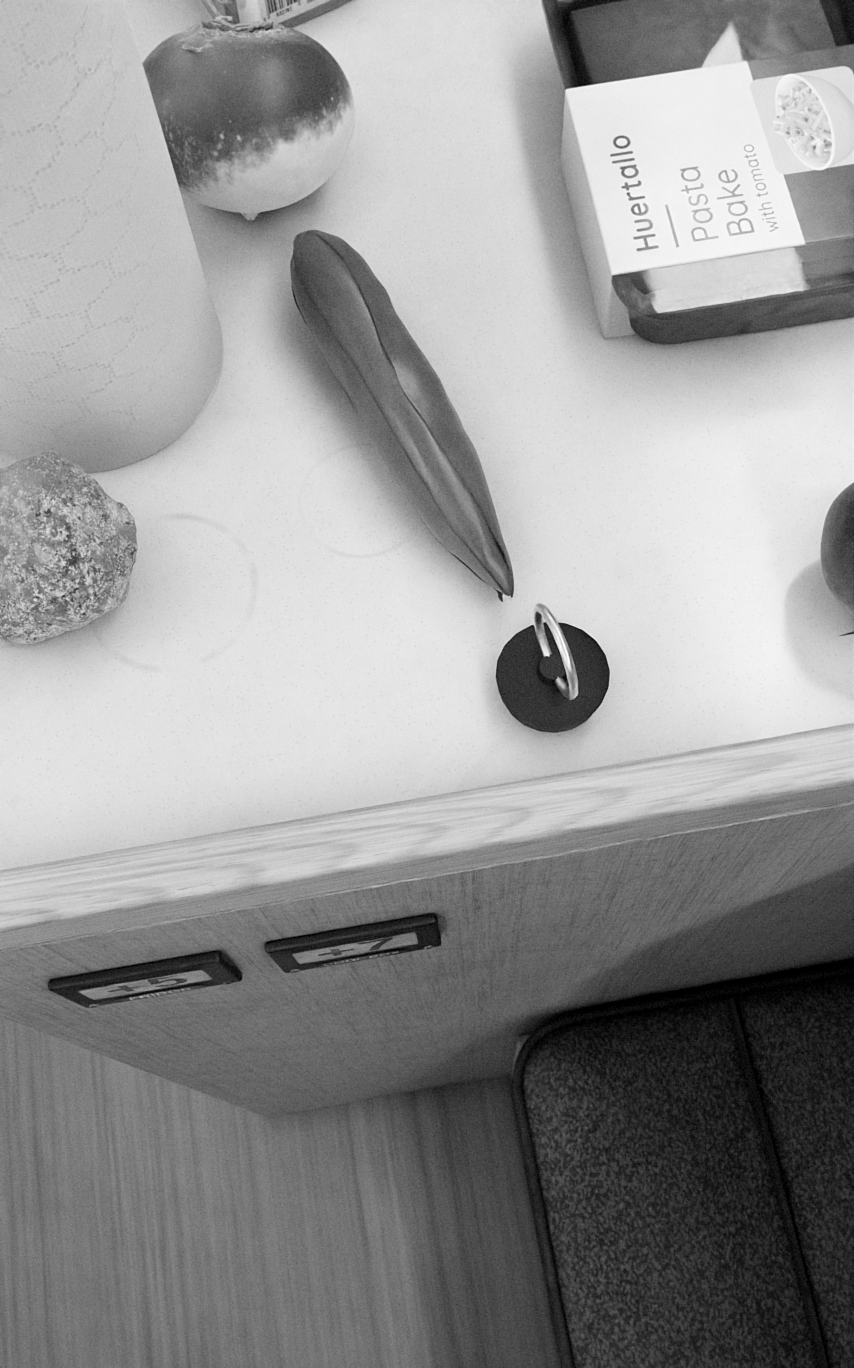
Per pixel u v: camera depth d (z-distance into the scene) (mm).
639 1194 845
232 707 501
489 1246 1262
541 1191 875
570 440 535
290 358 556
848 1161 842
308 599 515
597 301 549
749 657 498
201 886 457
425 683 500
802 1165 845
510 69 606
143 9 630
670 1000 902
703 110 538
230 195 539
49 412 497
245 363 556
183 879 457
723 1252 829
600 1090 871
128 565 492
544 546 519
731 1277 823
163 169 454
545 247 570
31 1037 1353
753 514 519
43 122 384
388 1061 1035
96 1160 1307
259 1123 1312
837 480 523
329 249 525
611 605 508
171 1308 1256
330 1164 1295
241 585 519
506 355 551
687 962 801
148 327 482
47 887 459
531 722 480
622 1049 883
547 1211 869
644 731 489
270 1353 1238
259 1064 919
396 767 489
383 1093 1289
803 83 540
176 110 516
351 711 498
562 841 470
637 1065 877
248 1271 1264
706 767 463
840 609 503
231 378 553
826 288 506
